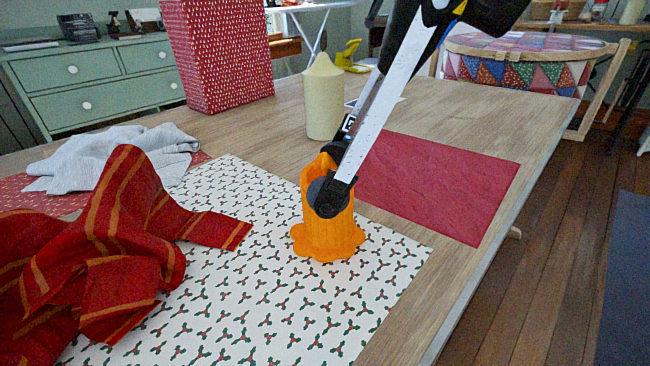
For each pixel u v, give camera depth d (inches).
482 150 19.97
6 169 20.09
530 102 27.51
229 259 12.58
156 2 75.17
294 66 115.33
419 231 13.62
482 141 21.10
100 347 9.60
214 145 22.12
